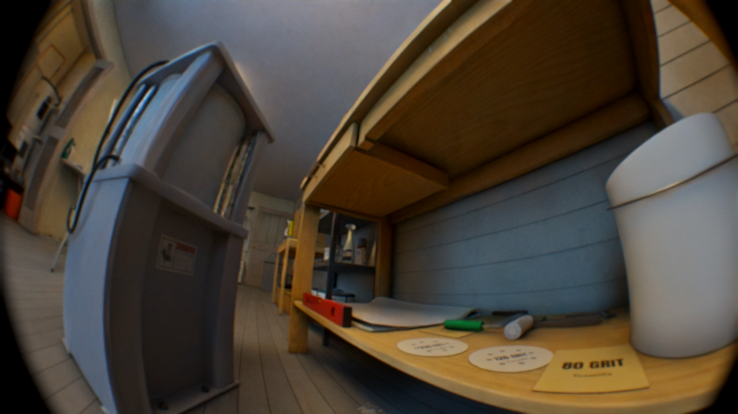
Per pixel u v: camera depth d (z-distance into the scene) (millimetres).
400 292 1156
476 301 745
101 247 152
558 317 407
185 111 308
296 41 1643
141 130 291
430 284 980
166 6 791
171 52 1332
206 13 1088
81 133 734
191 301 392
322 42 1684
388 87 509
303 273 980
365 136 575
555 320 340
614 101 347
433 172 801
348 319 473
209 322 419
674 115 173
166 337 280
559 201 552
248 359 632
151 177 239
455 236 925
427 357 265
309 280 986
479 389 152
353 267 1278
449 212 990
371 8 1354
